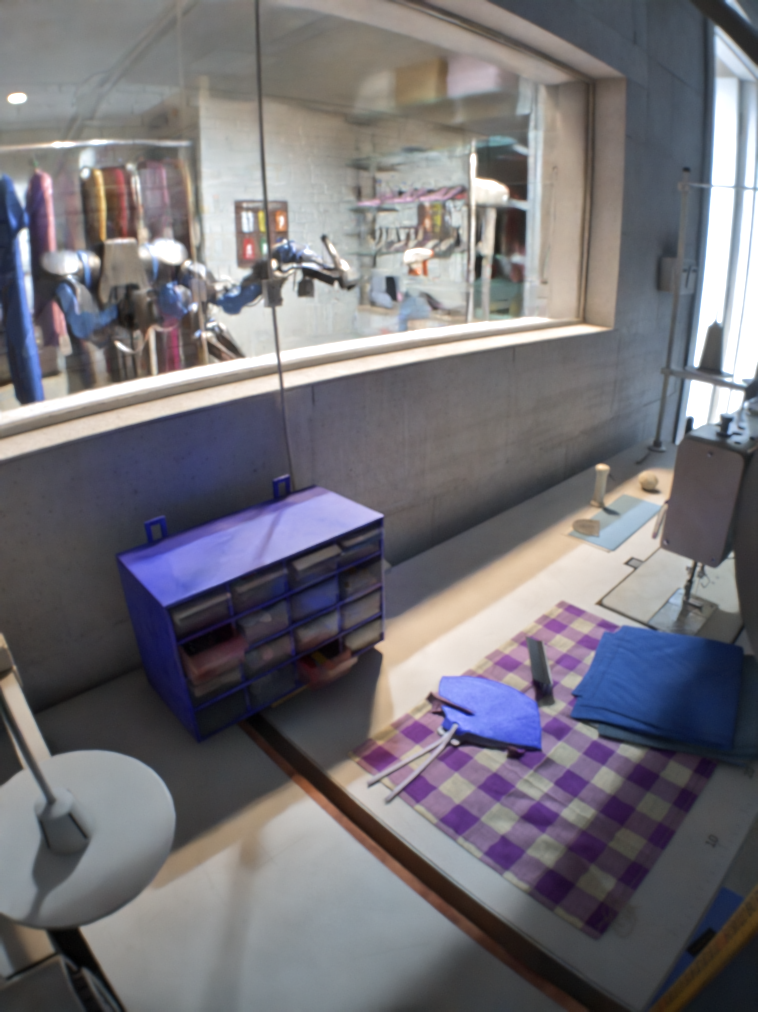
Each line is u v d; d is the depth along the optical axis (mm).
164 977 320
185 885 390
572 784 496
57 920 236
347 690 620
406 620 737
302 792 481
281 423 680
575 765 516
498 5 684
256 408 650
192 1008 301
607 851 428
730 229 2164
